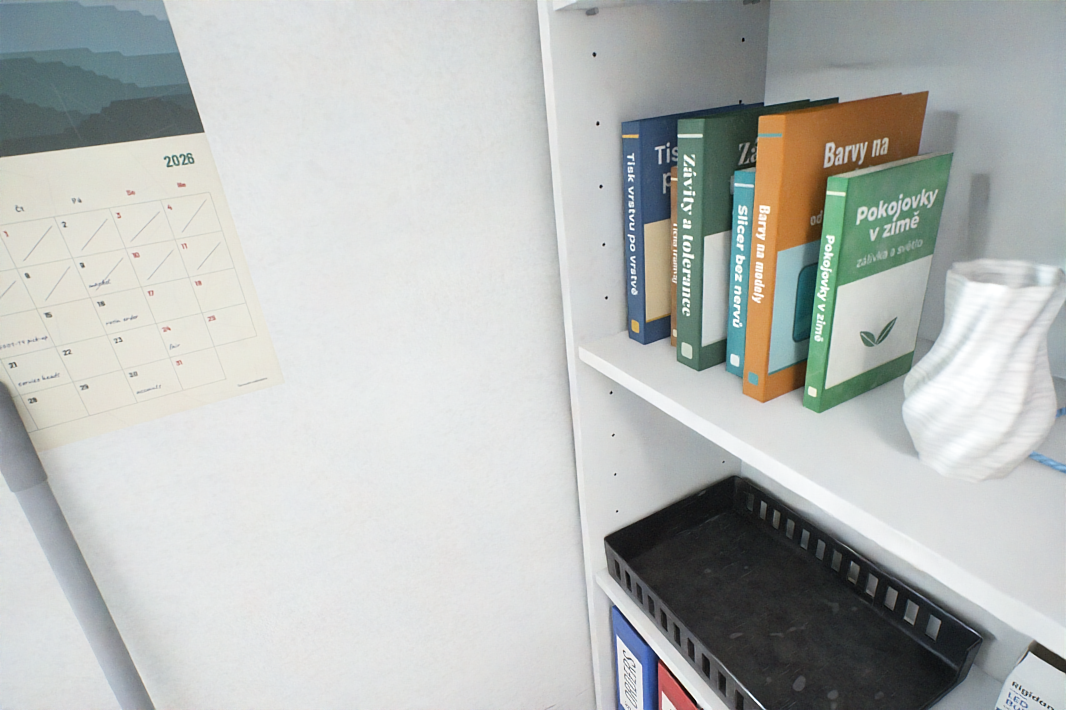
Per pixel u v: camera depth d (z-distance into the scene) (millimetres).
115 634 535
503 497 766
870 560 718
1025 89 454
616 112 589
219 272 522
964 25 479
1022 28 446
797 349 497
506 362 697
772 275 453
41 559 534
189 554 596
